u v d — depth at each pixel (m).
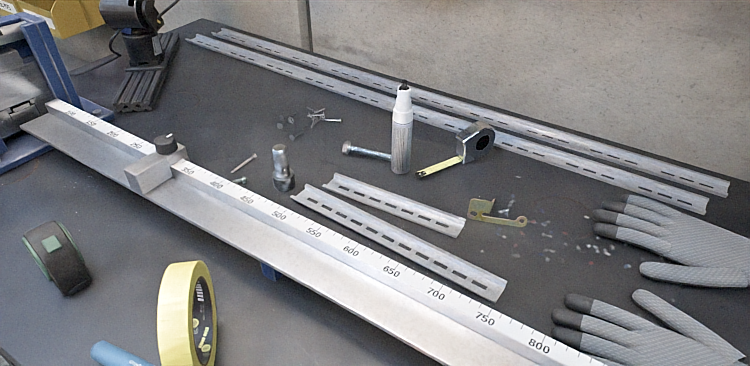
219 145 0.781
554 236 0.628
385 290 0.500
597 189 0.699
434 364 0.491
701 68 0.681
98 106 0.845
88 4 1.220
